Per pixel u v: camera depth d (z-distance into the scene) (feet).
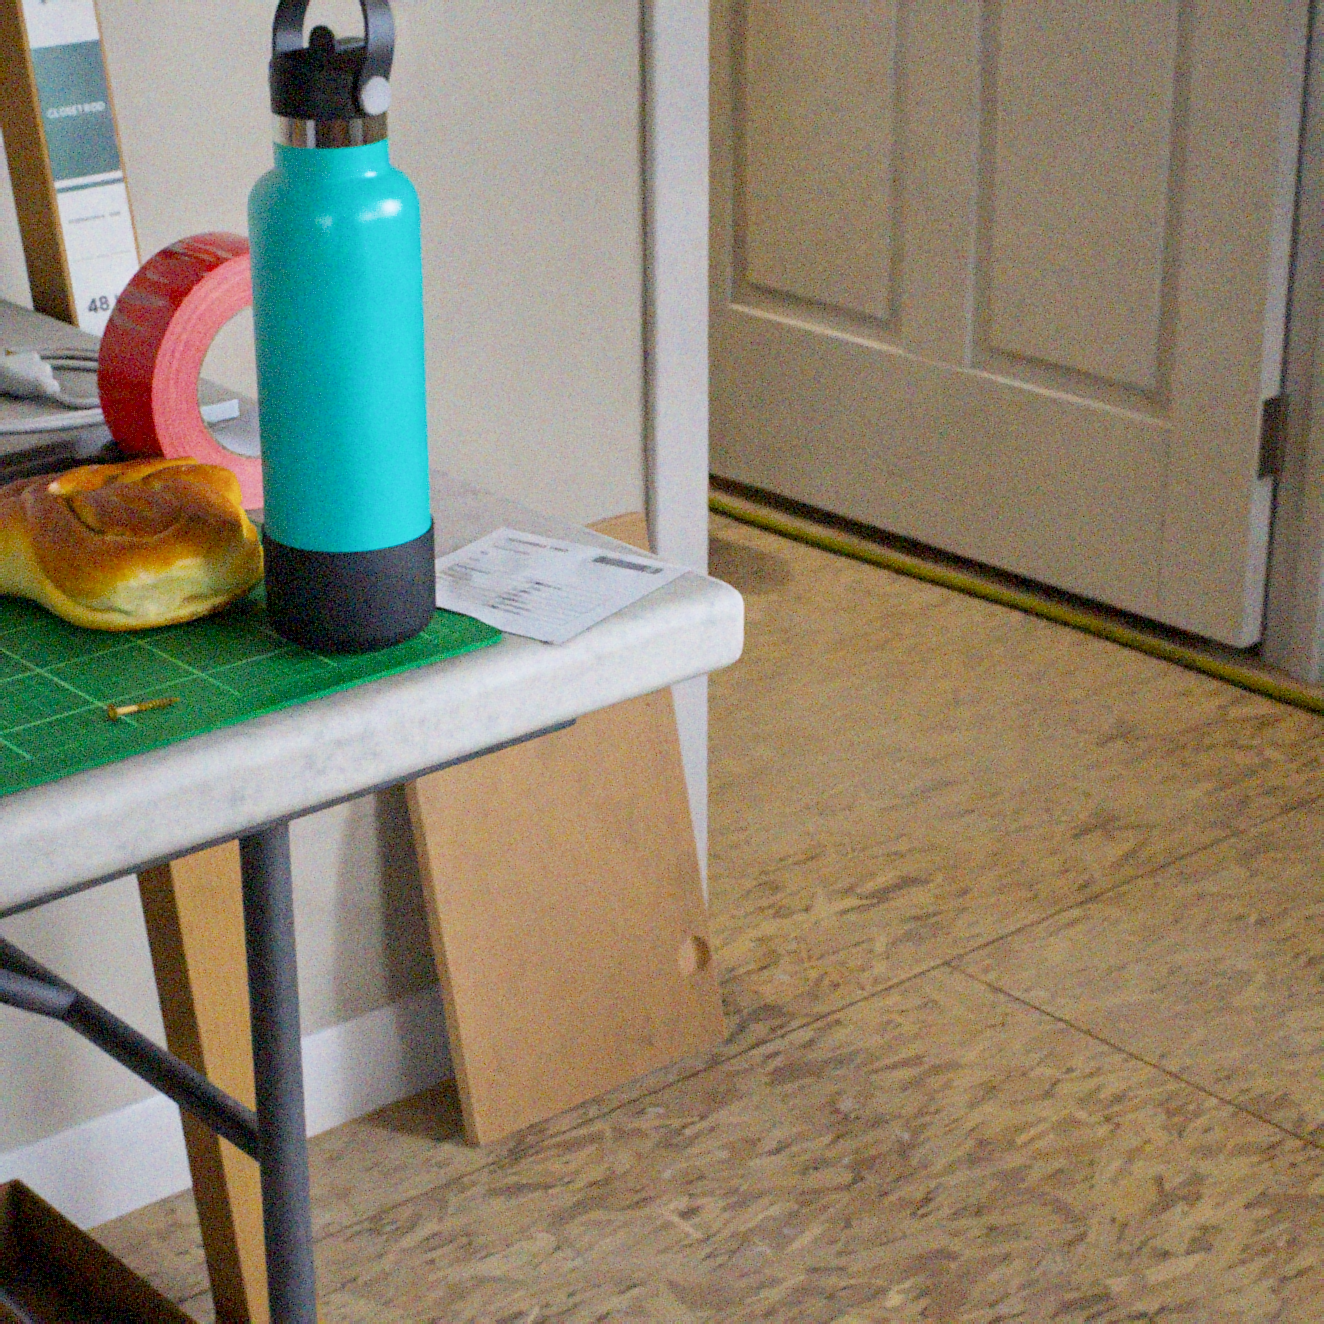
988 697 10.396
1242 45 9.893
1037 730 10.124
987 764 9.862
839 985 8.436
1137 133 10.327
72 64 5.967
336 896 7.570
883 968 8.530
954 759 9.901
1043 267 10.806
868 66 11.186
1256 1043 8.117
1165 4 10.094
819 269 11.664
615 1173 7.515
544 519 4.827
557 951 7.724
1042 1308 6.957
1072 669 10.633
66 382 5.560
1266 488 10.405
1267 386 10.235
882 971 8.513
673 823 7.948
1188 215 10.245
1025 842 9.304
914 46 10.975
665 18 7.395
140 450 4.783
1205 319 10.308
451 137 7.121
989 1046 8.108
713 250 12.073
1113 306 10.610
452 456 7.406
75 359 5.697
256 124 6.747
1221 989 8.404
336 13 6.803
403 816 7.642
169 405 4.701
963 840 9.319
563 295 7.495
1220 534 10.509
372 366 4.083
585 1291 7.030
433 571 4.292
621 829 7.834
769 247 11.840
